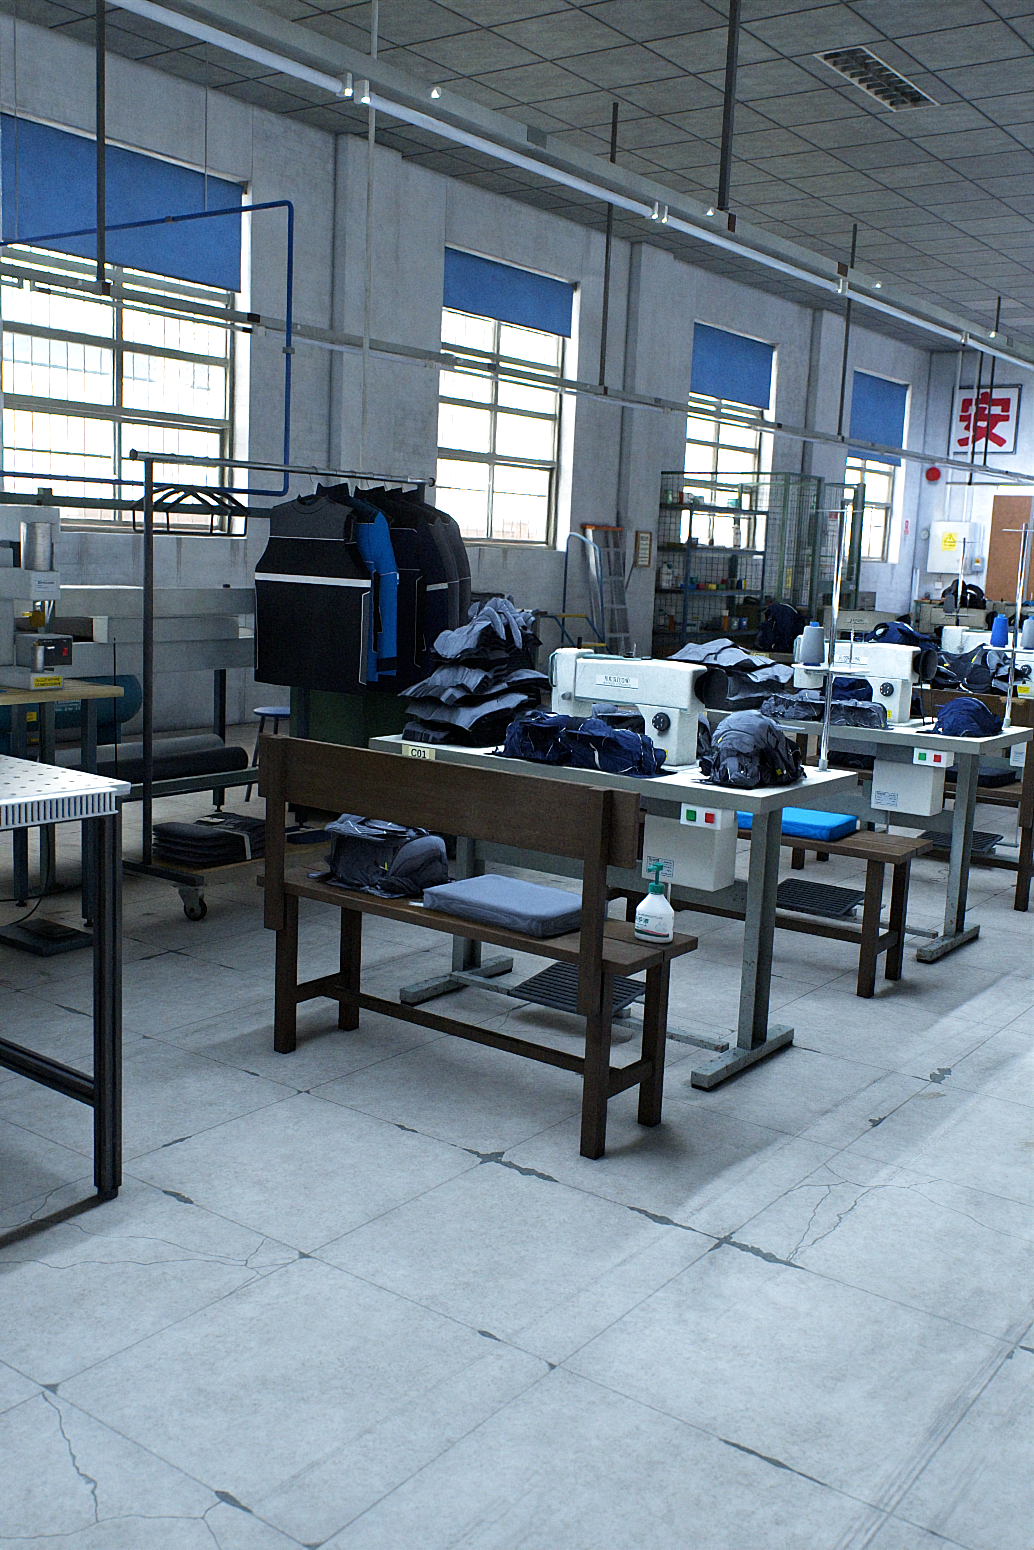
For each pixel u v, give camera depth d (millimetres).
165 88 8763
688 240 12846
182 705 9475
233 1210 2793
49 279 5867
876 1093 3549
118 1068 2789
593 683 3815
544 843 3073
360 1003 3640
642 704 3730
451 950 4633
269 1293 2493
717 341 14607
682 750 3704
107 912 2722
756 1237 2773
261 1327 2385
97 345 8790
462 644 3922
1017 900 5487
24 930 4546
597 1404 2211
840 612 8149
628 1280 2590
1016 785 5634
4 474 4823
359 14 7645
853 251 11933
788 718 4891
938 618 9340
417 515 5489
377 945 4654
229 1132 3155
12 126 8034
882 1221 2863
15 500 4857
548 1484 2017
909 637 6425
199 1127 3174
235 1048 3670
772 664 5399
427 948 4644
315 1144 3112
